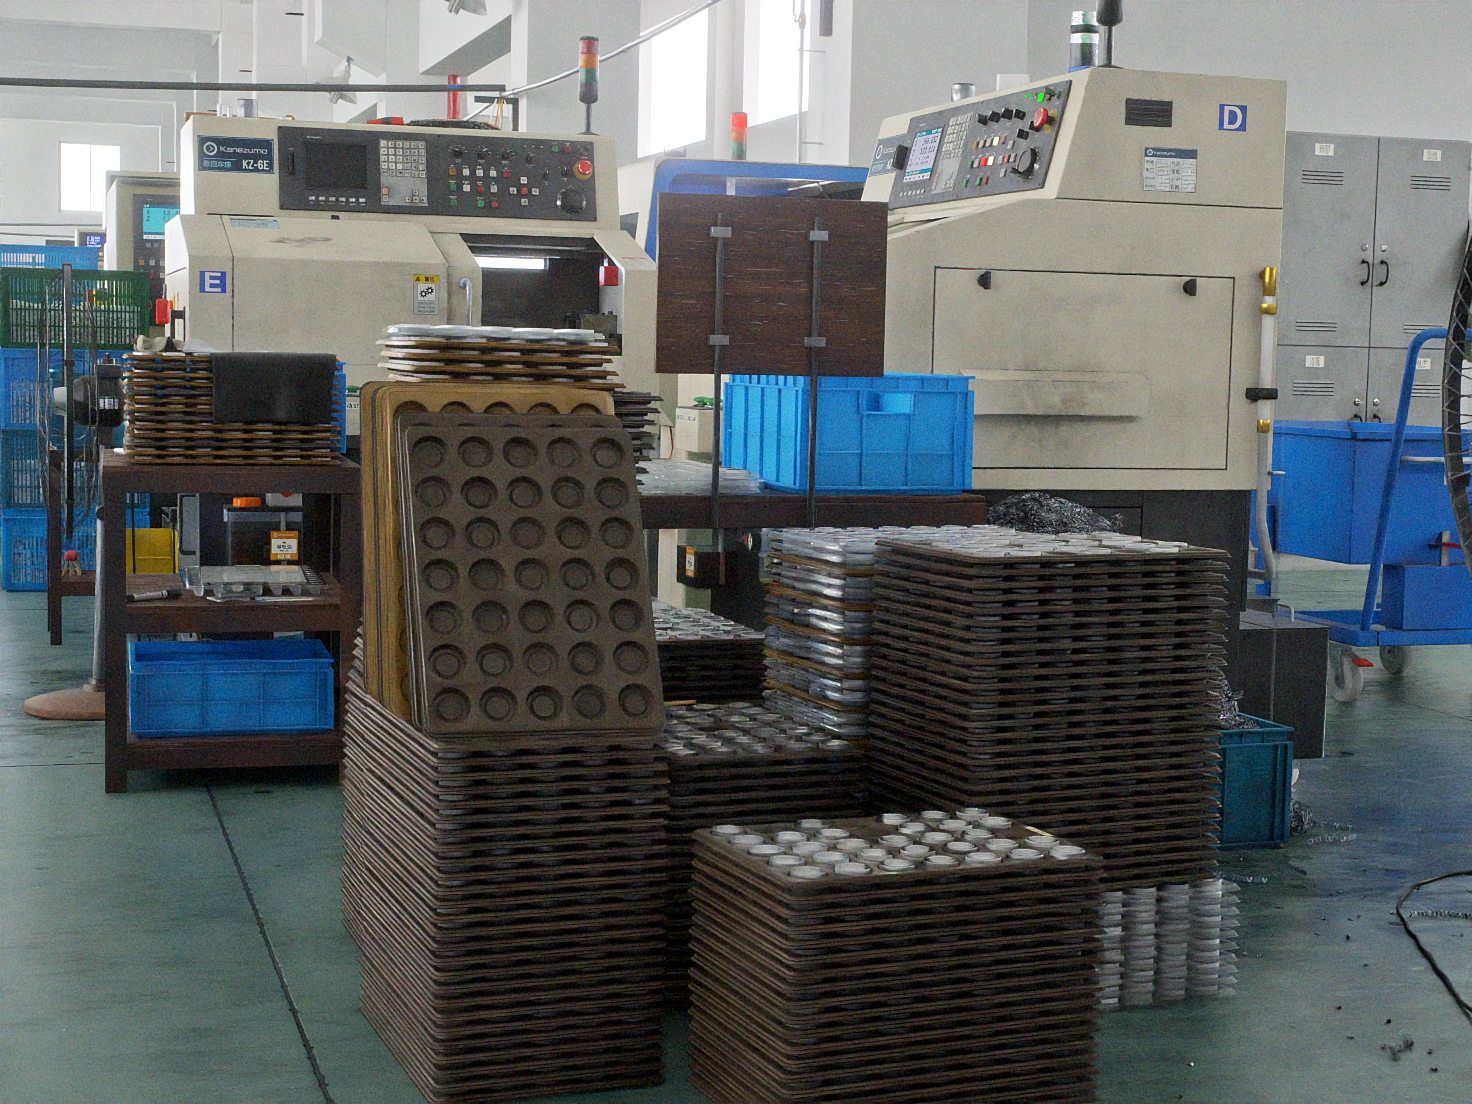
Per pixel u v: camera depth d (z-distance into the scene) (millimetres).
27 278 7760
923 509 3696
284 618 4339
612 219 5788
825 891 2427
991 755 2906
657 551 7261
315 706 4432
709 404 4731
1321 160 9082
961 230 4154
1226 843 3984
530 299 5907
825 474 3658
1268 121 4325
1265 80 4315
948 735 2960
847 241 3610
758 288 3569
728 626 3753
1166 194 4274
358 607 4372
